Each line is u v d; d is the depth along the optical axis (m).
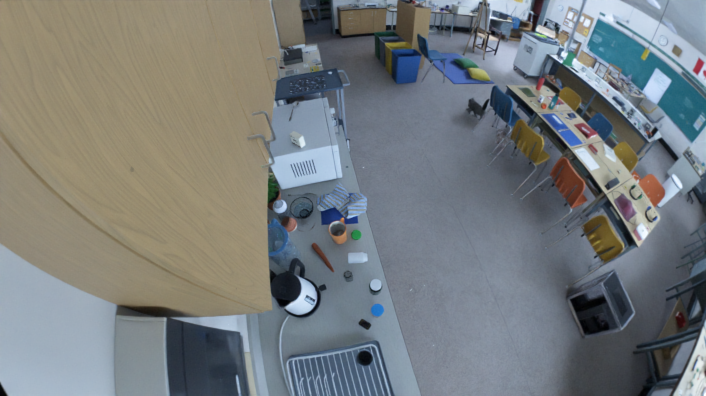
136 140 0.138
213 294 0.240
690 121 2.165
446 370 1.332
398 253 1.955
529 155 1.997
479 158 2.662
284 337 0.799
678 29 1.435
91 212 0.085
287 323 0.838
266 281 0.396
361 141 2.828
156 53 0.160
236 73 0.421
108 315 0.209
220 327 0.575
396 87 3.663
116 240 0.113
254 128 0.521
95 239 0.102
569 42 3.348
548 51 3.644
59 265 0.108
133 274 0.157
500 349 1.384
